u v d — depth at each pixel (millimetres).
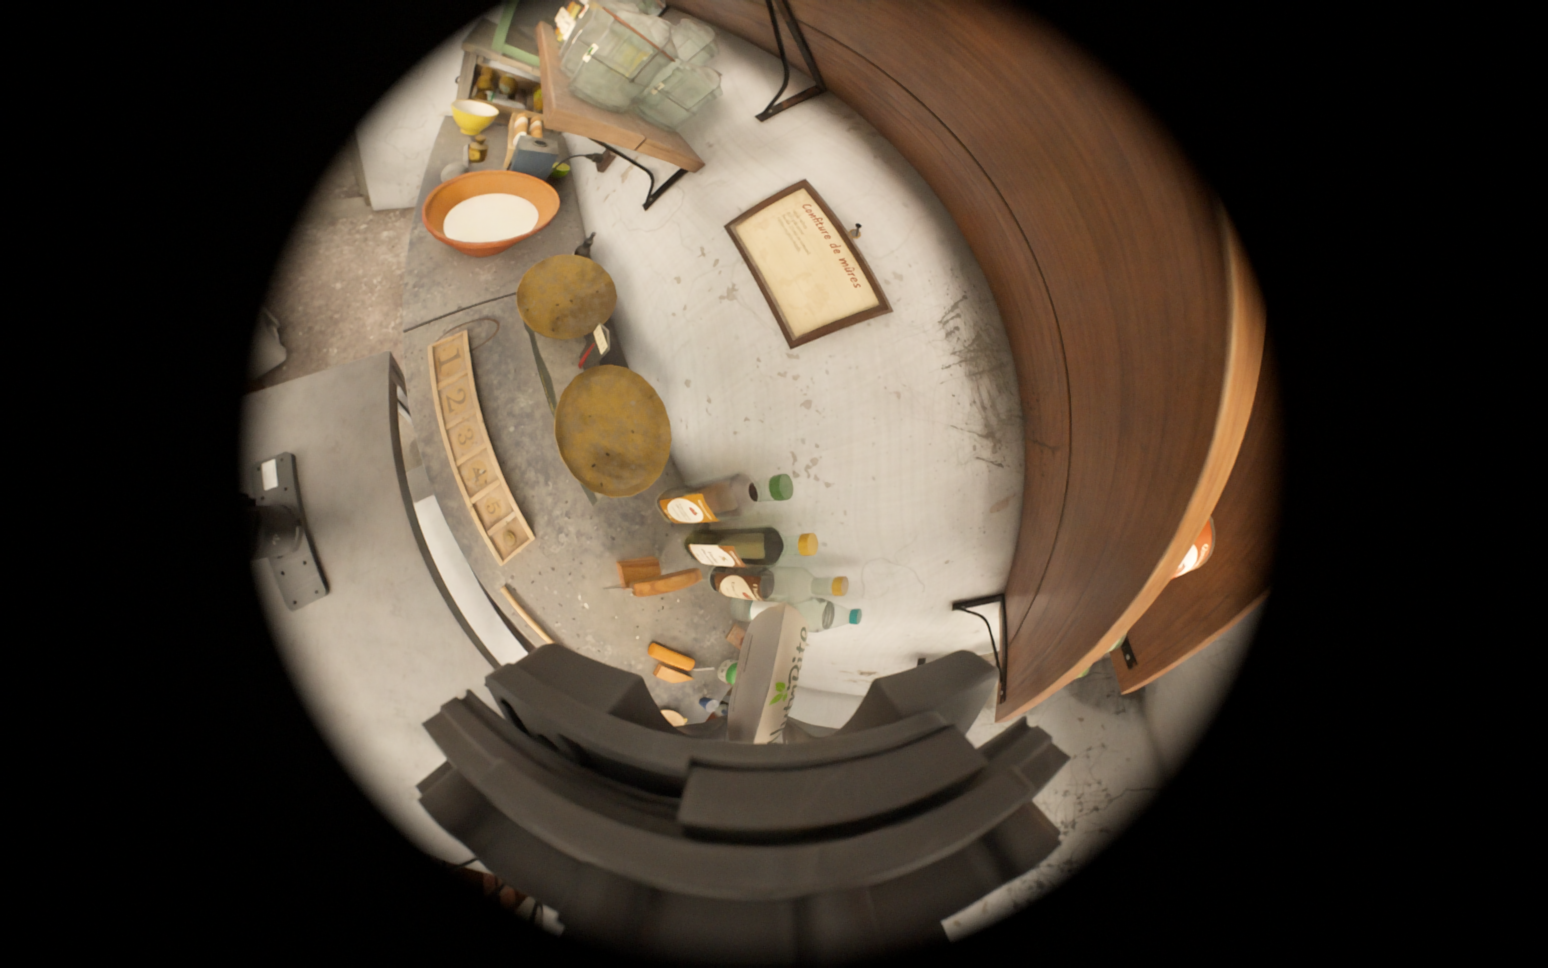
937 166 87
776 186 218
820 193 205
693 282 344
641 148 128
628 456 338
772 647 65
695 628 463
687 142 191
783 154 179
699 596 498
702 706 373
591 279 299
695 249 314
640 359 464
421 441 121
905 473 336
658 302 388
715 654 476
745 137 170
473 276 160
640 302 404
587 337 401
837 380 328
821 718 764
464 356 178
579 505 354
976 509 300
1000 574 307
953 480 304
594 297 309
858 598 487
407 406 126
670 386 458
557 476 331
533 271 200
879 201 182
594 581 337
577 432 280
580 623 287
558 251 317
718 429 449
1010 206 52
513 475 265
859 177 170
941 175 95
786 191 203
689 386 438
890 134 93
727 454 465
